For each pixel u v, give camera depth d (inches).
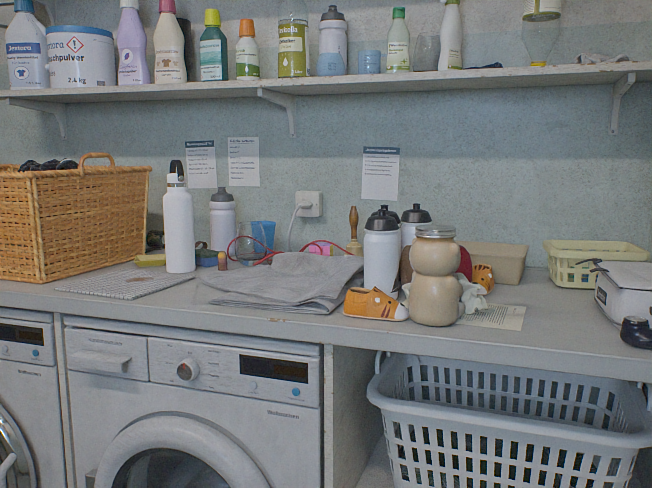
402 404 42.96
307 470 42.89
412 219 48.58
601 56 49.48
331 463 42.09
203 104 68.18
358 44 60.82
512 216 58.34
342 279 45.00
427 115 59.58
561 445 40.46
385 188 62.28
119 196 59.26
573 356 34.37
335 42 57.87
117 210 59.21
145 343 45.95
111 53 66.71
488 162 58.28
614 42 52.88
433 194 60.68
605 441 38.34
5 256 52.48
